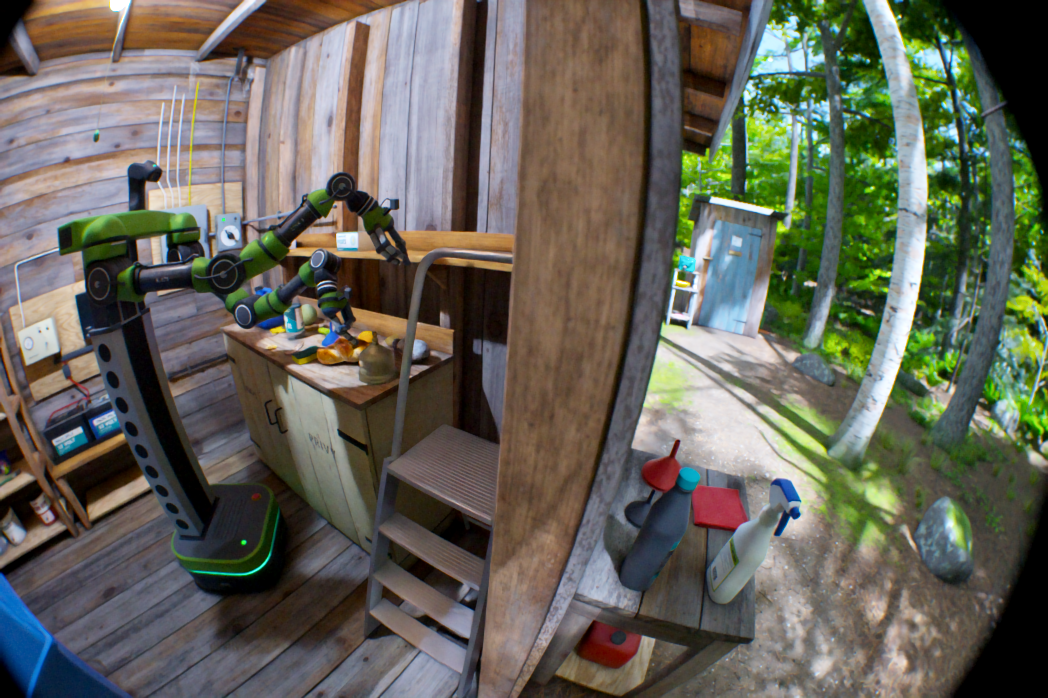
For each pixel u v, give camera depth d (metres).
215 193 1.562
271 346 1.184
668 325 5.192
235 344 1.326
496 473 0.801
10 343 0.491
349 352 1.042
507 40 0.810
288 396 1.115
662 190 0.172
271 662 0.714
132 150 0.962
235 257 0.609
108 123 0.735
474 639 0.691
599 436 0.244
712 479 0.804
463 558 0.754
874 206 4.856
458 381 1.322
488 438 1.380
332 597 1.056
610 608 0.497
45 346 0.695
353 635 0.917
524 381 0.264
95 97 0.566
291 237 0.677
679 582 0.518
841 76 3.514
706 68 0.892
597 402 0.237
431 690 0.756
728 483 0.780
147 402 0.754
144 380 0.749
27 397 0.617
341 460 1.034
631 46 0.143
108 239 0.415
